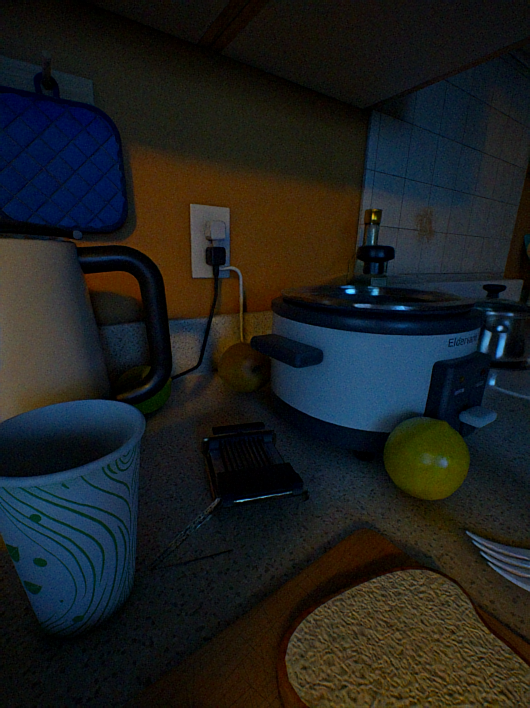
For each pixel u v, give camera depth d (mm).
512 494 291
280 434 381
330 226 673
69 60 391
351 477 309
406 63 490
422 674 139
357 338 297
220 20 409
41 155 379
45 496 139
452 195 863
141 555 224
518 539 244
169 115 463
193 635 177
